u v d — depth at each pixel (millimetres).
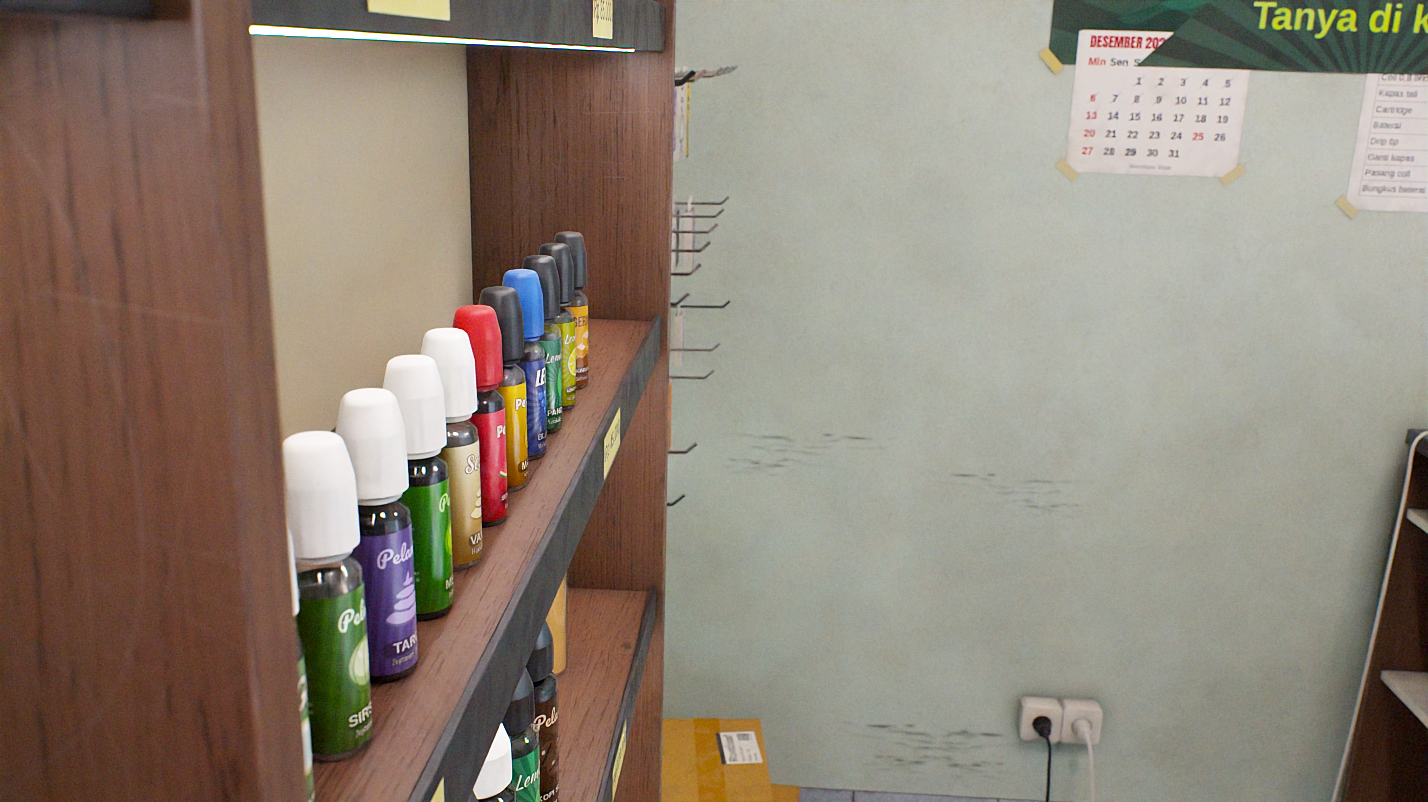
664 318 914
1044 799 2545
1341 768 2382
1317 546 2361
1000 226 2231
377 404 361
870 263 2263
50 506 187
